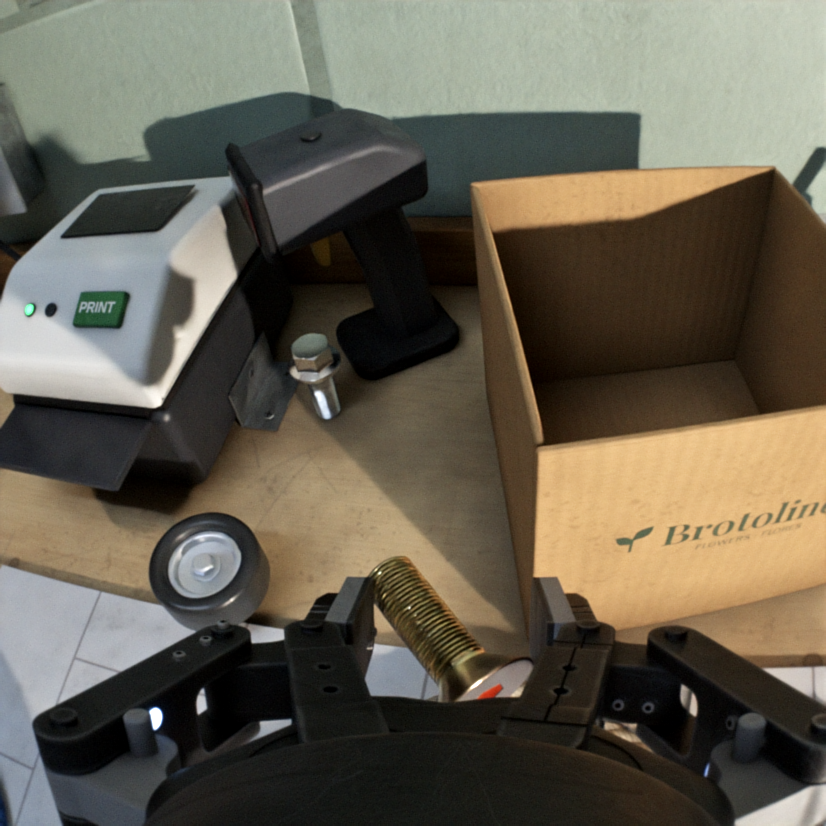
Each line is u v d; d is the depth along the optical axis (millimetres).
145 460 398
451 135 444
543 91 406
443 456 409
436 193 482
